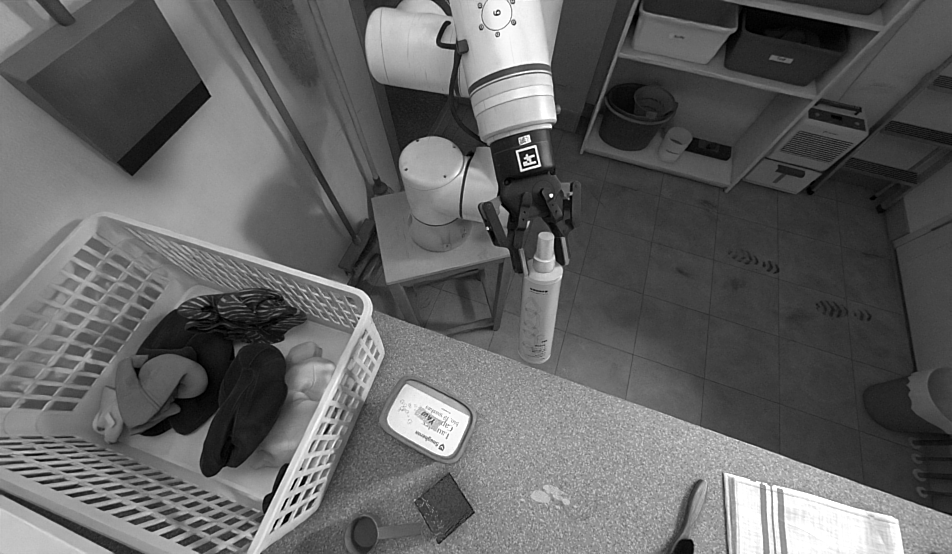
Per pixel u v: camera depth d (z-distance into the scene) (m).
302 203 1.286
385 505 0.693
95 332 0.716
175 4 0.730
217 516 0.683
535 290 0.472
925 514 0.694
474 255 1.078
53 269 0.632
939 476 1.449
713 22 1.719
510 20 0.372
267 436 0.668
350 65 1.303
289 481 0.485
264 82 0.908
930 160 1.962
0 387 0.655
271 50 0.974
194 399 0.718
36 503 0.471
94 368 0.796
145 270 0.836
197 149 0.865
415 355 0.819
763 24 1.664
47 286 0.674
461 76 0.511
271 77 1.000
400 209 1.148
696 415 1.623
